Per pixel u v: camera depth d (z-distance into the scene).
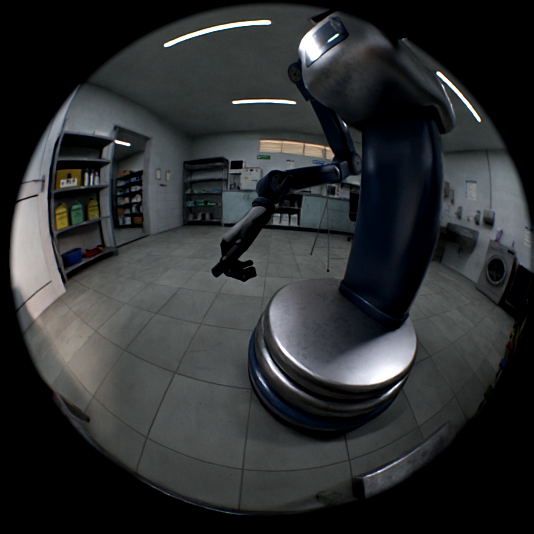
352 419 0.203
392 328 0.334
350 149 0.477
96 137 0.551
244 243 0.324
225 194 3.190
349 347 0.295
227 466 0.123
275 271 1.343
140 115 1.208
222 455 0.158
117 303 0.655
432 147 0.162
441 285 1.117
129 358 0.375
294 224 3.566
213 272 0.302
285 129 2.988
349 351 0.284
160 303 0.767
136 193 3.631
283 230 3.442
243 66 0.880
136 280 0.954
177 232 2.790
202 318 0.719
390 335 0.312
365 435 0.193
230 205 3.283
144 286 0.900
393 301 0.334
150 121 1.515
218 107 1.914
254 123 2.720
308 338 0.330
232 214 3.358
